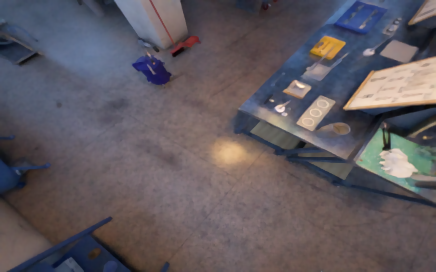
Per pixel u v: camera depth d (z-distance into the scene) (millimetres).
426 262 1235
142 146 1655
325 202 1410
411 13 1081
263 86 903
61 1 2619
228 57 2062
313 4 2391
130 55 2130
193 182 1508
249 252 1294
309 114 825
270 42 2135
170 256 1301
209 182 1503
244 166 1547
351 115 820
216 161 1574
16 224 1349
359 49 980
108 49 2184
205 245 1321
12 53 2113
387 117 810
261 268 1254
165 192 1483
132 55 2129
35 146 1694
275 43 2126
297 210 1394
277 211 1396
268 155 1579
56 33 2337
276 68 1972
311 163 1345
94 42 2243
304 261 1261
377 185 1447
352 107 791
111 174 1560
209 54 2092
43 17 2482
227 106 1797
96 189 1513
